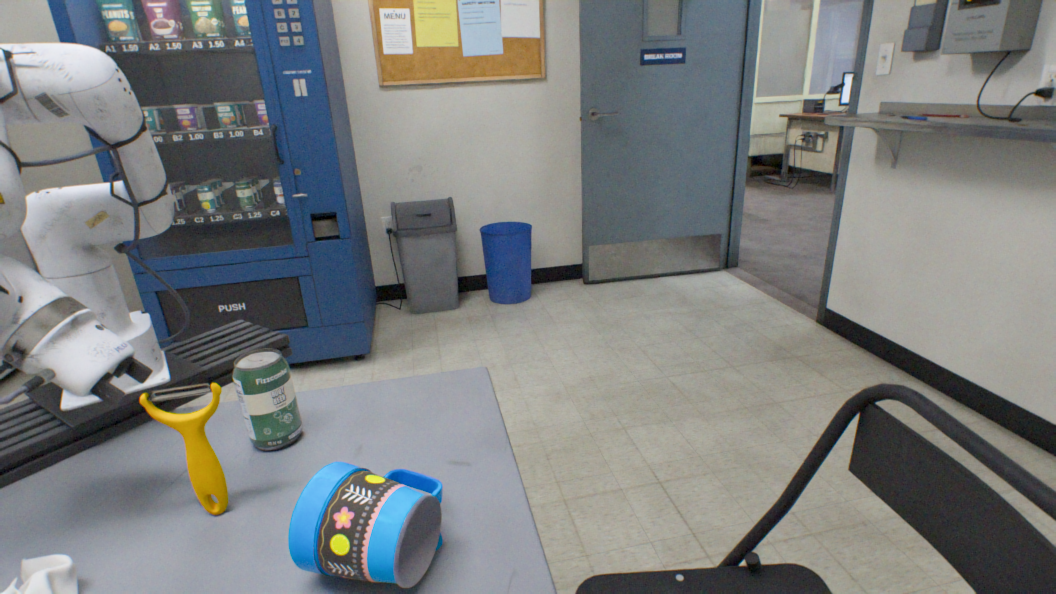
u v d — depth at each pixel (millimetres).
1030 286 1754
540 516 1609
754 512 1582
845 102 5852
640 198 3292
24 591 498
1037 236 1716
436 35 2888
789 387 2202
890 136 2205
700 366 2399
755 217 4857
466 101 3046
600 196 3246
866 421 761
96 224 720
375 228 3185
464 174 3181
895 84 2153
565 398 2208
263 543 568
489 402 803
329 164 2225
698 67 3079
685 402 2138
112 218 725
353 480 507
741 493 1657
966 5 1724
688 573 851
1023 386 1811
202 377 852
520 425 2048
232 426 776
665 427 1991
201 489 589
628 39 2965
